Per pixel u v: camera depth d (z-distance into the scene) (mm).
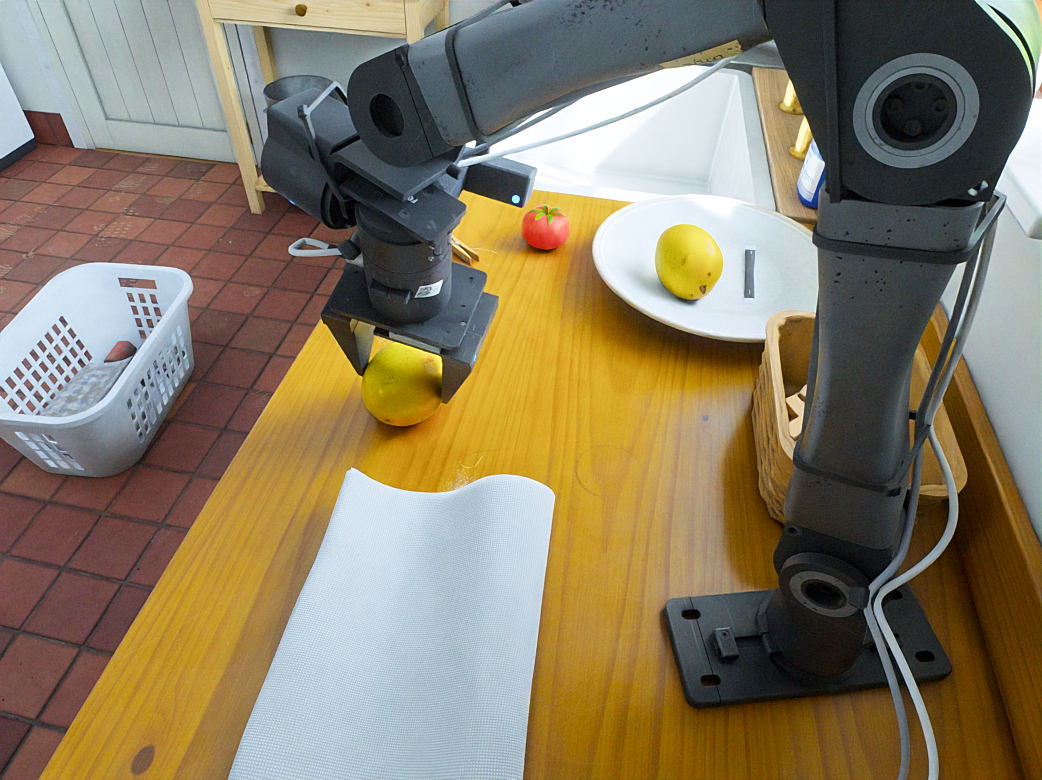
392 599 471
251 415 1811
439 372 586
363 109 365
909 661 455
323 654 430
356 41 2355
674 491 565
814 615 389
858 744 426
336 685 423
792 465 484
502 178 504
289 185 438
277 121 419
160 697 432
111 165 2773
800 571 374
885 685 449
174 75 2577
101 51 2559
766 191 959
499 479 510
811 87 228
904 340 275
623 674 454
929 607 496
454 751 387
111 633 1370
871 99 220
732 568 515
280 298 2173
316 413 614
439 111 334
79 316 1842
